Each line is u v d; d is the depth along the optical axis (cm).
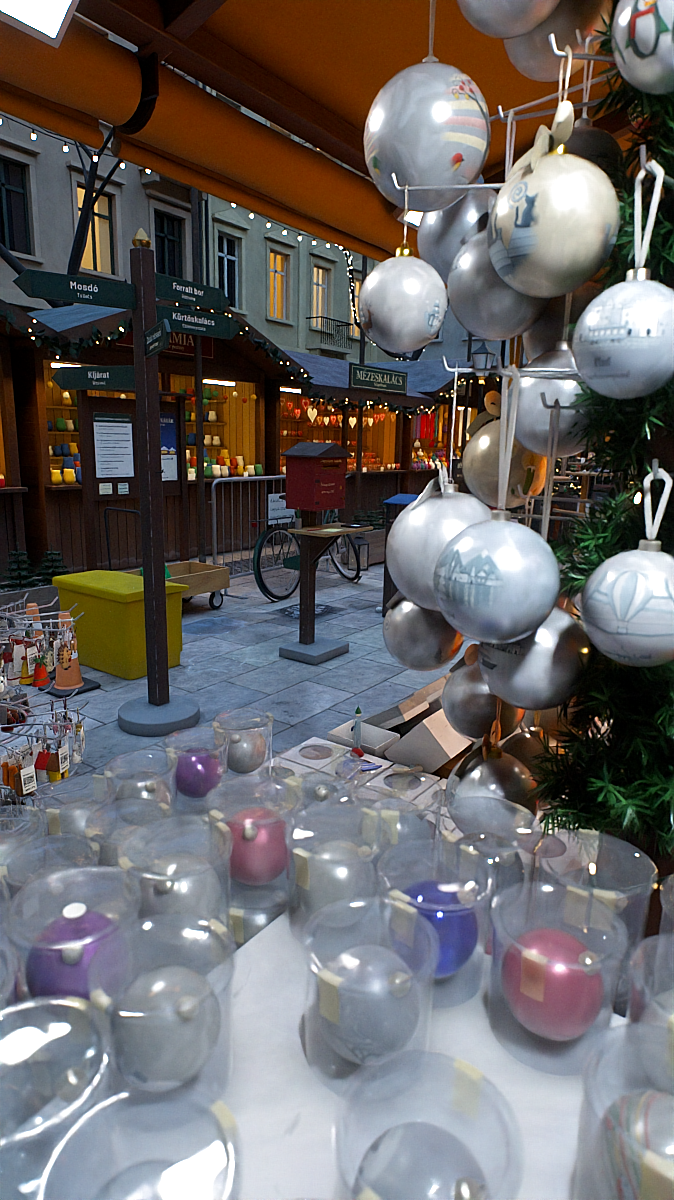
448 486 65.1
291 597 664.9
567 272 52.9
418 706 133.9
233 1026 49.6
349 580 749.6
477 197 70.3
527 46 64.6
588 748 61.7
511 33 59.1
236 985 53.3
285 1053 47.6
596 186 50.5
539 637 59.4
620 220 56.5
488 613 52.1
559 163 50.8
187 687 421.7
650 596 48.9
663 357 46.6
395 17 114.4
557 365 62.7
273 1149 41.2
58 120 103.4
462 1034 49.4
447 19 117.2
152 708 361.8
